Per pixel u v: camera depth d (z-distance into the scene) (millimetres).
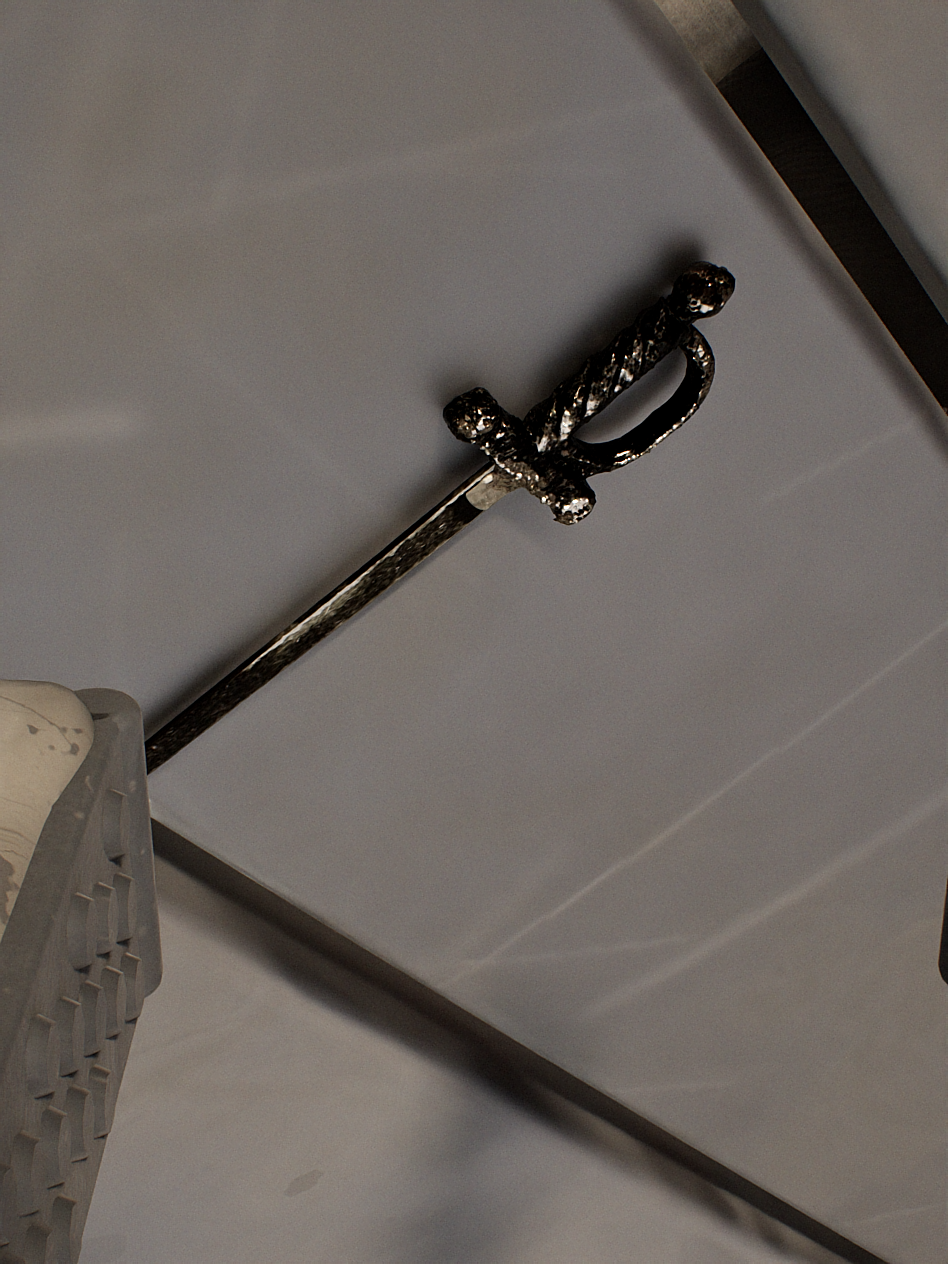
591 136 137
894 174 150
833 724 189
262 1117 196
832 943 214
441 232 138
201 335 136
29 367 133
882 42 141
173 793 163
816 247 153
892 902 213
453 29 128
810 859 202
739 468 163
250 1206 205
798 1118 235
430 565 157
